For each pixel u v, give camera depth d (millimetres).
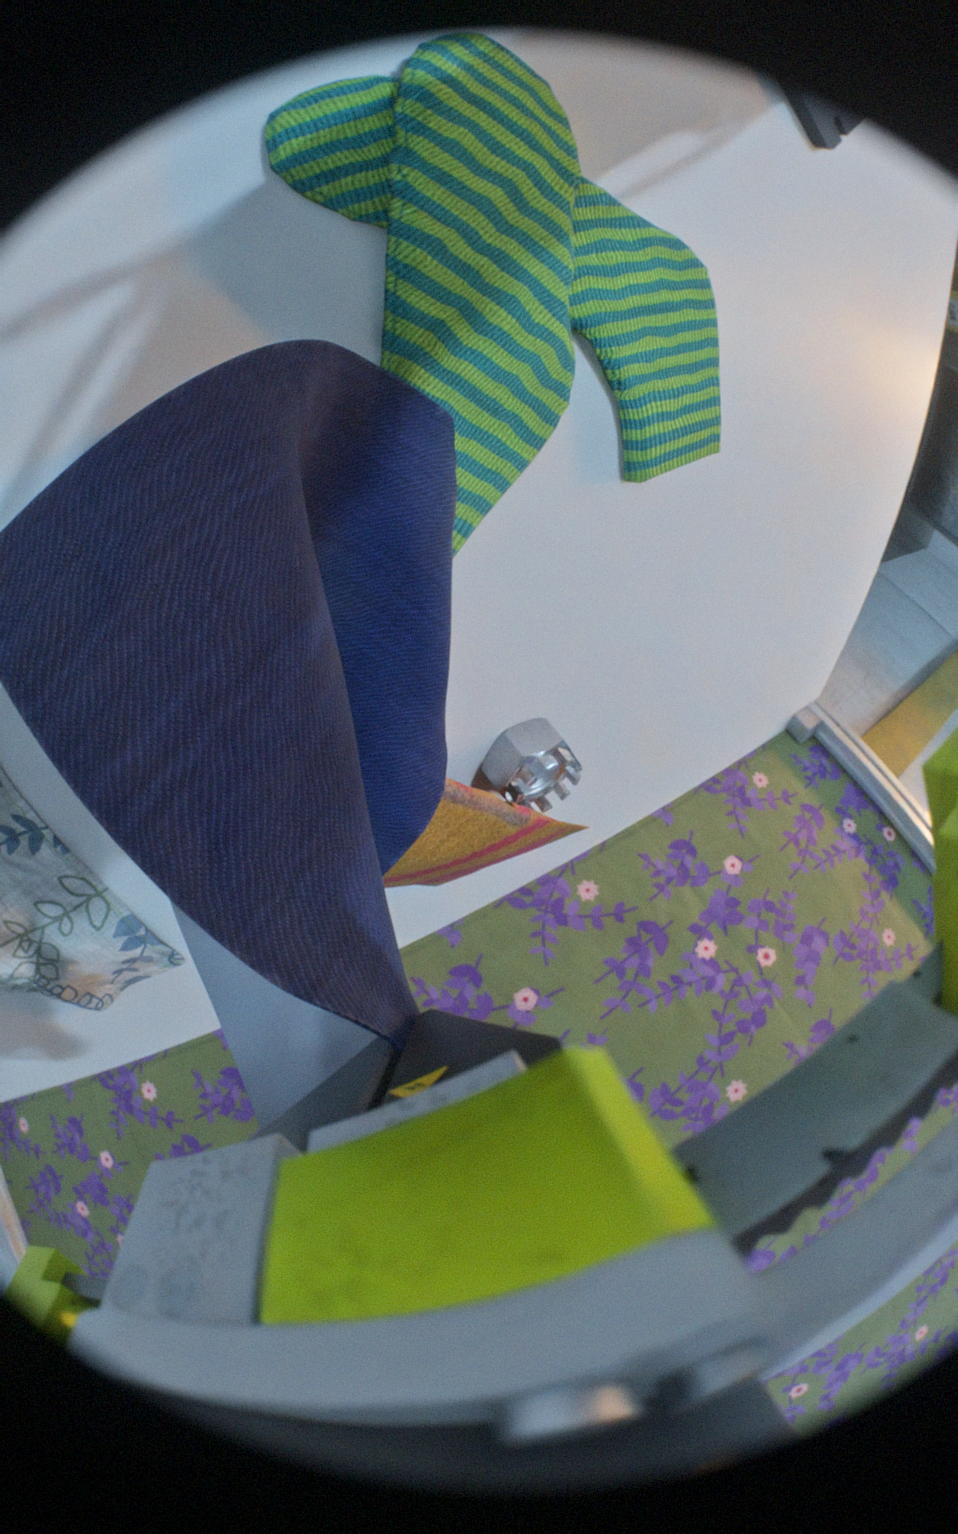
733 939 459
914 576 1916
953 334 1199
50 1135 277
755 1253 267
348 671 194
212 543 81
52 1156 262
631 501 236
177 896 76
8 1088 271
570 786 405
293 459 100
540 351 145
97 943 226
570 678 312
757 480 266
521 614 255
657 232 117
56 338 63
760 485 270
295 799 96
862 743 560
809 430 252
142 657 74
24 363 61
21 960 183
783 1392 140
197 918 78
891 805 528
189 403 72
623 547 256
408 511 170
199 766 82
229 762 86
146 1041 347
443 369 139
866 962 433
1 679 57
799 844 516
